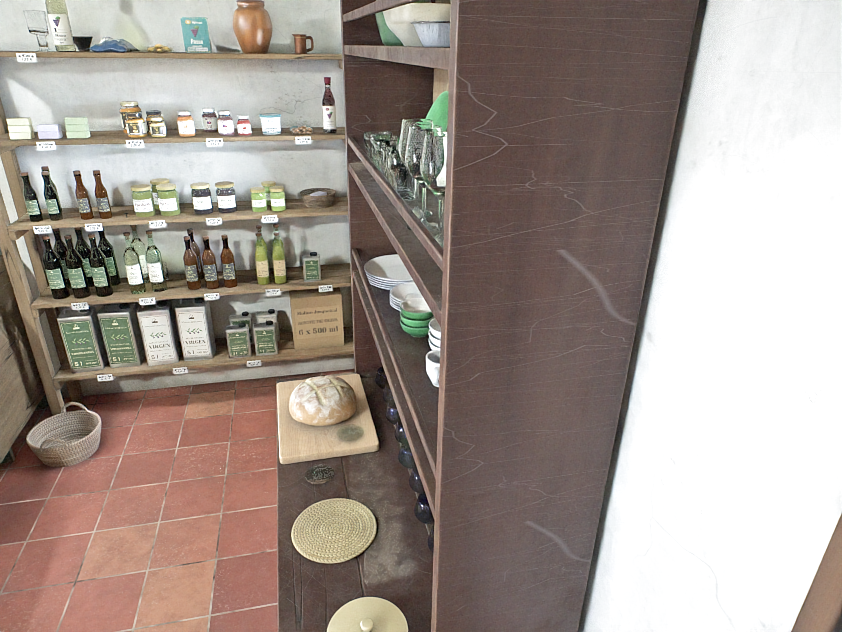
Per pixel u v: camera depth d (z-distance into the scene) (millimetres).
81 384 3243
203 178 2928
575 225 622
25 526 2389
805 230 474
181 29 2641
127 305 2897
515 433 726
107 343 2912
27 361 2952
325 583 1114
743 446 562
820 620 460
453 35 524
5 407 2697
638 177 614
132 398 3255
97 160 2790
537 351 681
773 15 487
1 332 2718
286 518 1265
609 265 652
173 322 3003
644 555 749
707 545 626
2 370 2698
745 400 555
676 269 639
